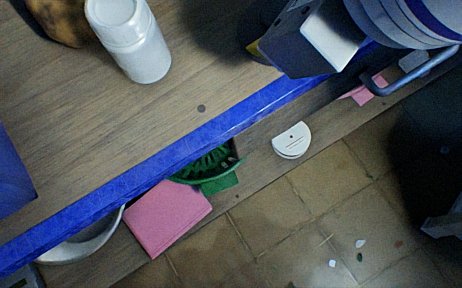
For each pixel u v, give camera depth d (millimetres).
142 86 414
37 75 423
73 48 429
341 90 507
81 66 423
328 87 462
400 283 1158
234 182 871
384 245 1184
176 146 396
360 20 243
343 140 1267
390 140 1259
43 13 390
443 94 1285
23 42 433
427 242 1180
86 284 934
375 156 1249
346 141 1266
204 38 423
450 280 1154
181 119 403
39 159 401
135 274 1205
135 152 397
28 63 427
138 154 396
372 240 1189
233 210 1233
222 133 396
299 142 953
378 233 1193
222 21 427
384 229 1195
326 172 1246
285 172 970
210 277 1190
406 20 216
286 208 1226
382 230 1195
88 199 388
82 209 386
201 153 409
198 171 942
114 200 386
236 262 1196
